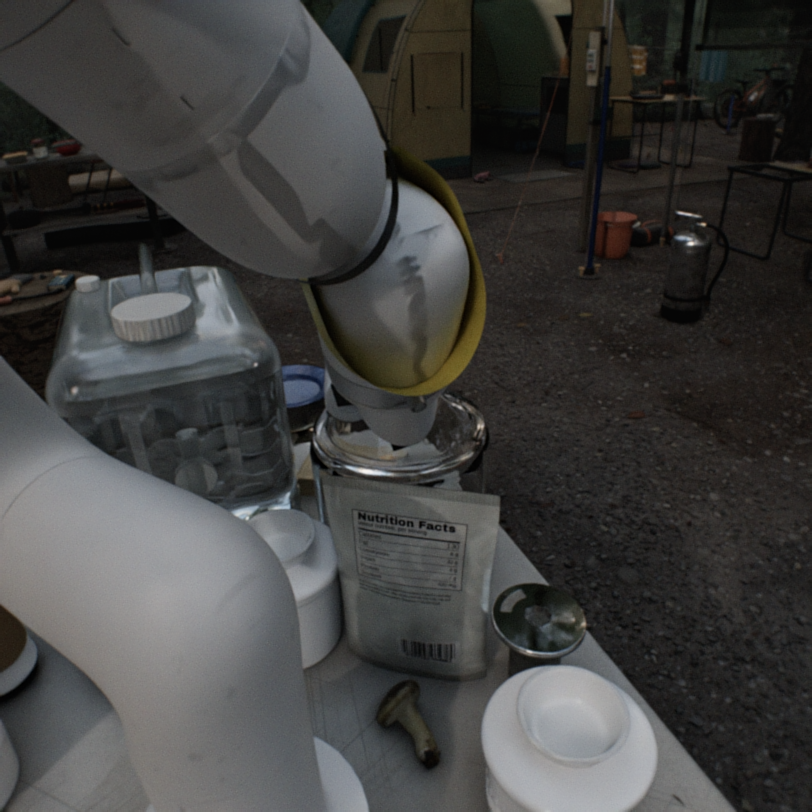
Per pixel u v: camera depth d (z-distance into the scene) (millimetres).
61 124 176
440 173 6523
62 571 234
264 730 250
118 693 226
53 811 421
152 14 147
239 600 224
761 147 6855
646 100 6068
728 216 4822
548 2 7161
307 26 189
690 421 2272
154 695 220
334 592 507
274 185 197
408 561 454
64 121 172
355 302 278
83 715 487
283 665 248
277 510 522
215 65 164
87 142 181
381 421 377
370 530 456
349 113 205
